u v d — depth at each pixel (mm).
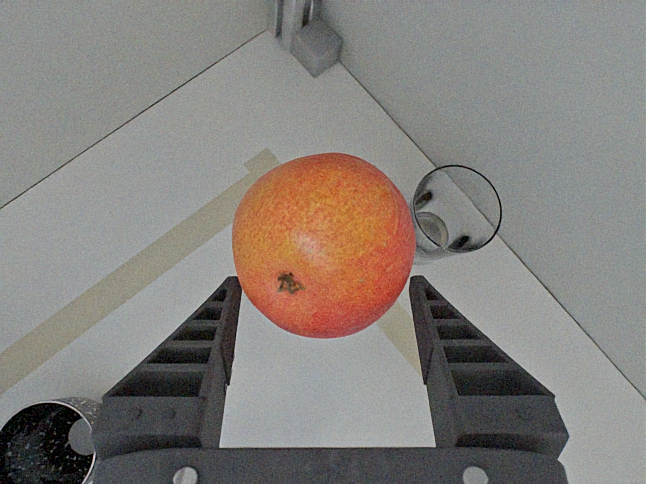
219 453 125
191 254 497
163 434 136
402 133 551
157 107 527
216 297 190
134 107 508
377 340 498
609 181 369
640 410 511
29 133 431
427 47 432
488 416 139
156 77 493
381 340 499
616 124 333
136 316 479
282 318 178
